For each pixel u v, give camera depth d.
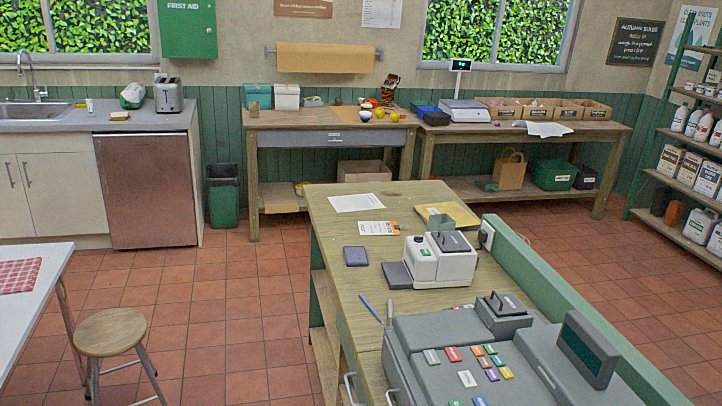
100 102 3.184
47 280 1.688
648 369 1.063
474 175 4.239
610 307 2.986
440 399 0.914
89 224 3.054
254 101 3.153
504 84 3.964
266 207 3.395
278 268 3.146
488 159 4.253
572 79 4.097
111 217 3.028
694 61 3.817
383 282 1.500
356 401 1.664
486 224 1.692
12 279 1.668
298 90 3.334
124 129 2.811
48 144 2.780
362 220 1.868
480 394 0.931
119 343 1.802
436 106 3.649
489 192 3.917
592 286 3.190
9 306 1.546
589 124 3.790
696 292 3.196
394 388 1.032
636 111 4.411
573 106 3.942
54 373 2.211
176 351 2.406
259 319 2.676
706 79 3.584
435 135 3.412
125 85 3.275
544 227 3.937
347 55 3.388
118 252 3.182
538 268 1.427
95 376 1.804
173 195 3.064
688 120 3.913
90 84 3.217
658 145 4.224
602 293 3.122
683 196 3.997
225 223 3.545
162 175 2.989
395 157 4.023
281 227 3.646
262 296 2.866
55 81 3.154
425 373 0.974
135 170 2.934
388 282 1.477
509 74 3.934
